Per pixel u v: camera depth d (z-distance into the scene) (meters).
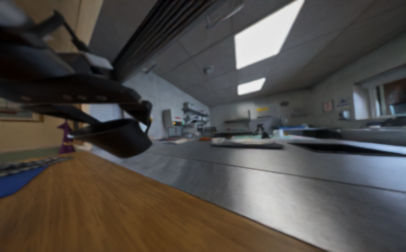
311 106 2.259
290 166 0.220
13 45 0.057
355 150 0.356
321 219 0.094
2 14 0.050
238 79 1.717
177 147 0.569
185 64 1.250
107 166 0.295
